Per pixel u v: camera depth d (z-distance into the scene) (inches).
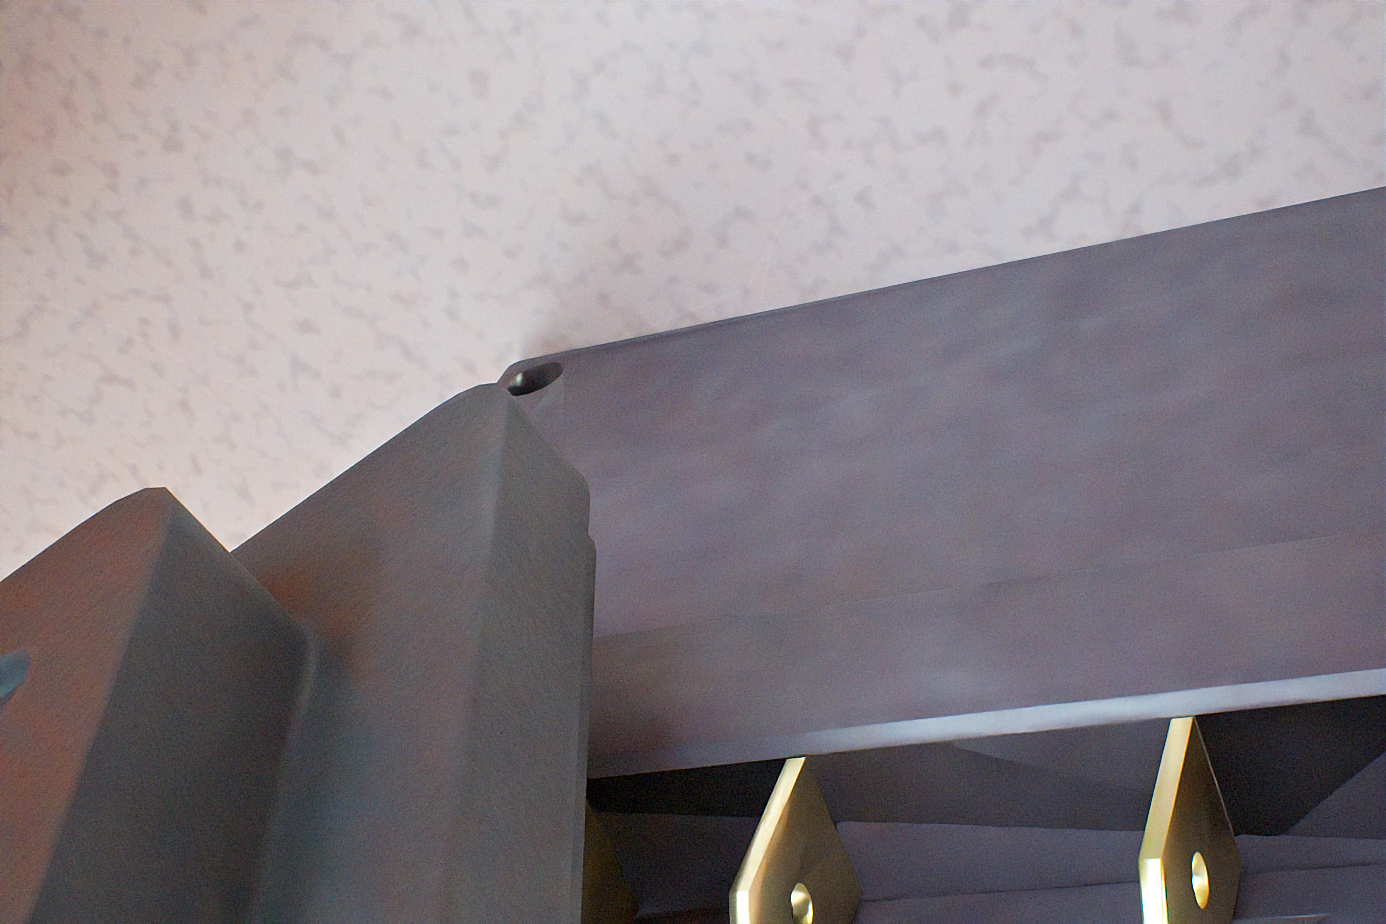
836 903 3.28
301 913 2.63
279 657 3.09
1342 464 3.90
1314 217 4.73
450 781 2.64
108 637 2.86
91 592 3.04
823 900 3.25
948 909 3.29
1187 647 3.11
